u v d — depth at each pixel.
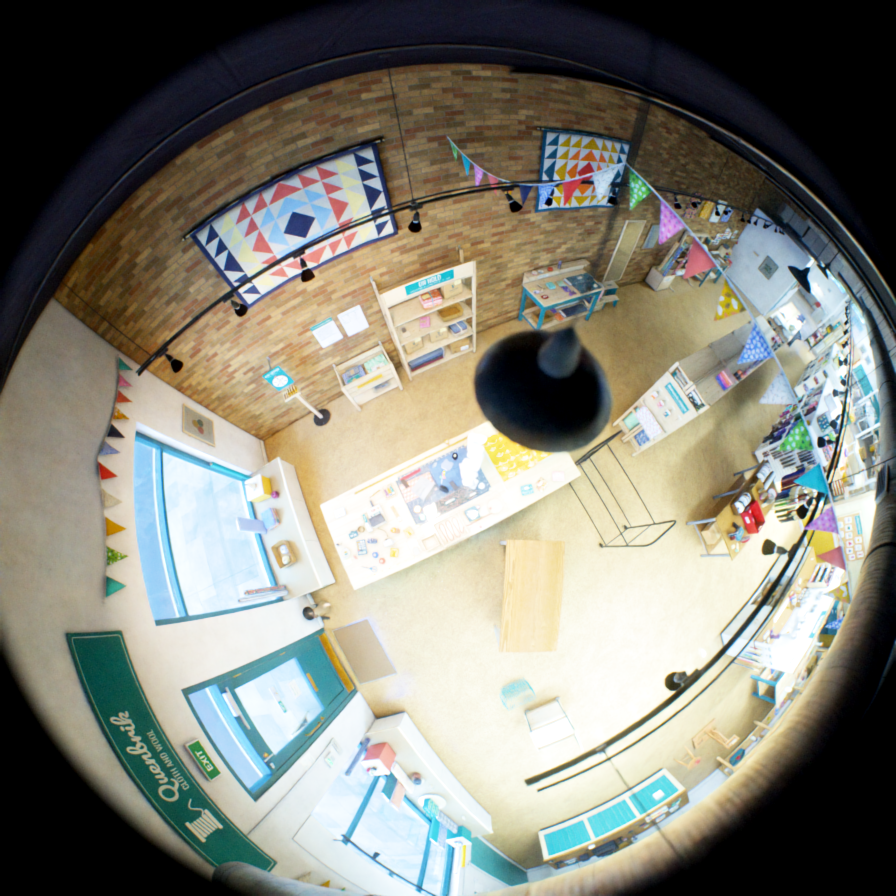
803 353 4.270
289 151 1.127
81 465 0.976
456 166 1.866
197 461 2.735
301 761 1.486
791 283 3.024
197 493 4.296
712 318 4.659
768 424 3.796
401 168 1.725
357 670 3.310
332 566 3.782
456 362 4.573
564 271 3.959
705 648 2.847
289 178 1.353
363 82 0.742
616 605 3.317
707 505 3.550
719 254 4.288
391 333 3.756
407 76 0.780
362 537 2.969
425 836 2.062
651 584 3.336
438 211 2.348
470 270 2.949
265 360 3.089
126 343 1.565
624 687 2.899
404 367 4.504
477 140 1.607
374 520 2.892
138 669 0.802
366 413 4.427
